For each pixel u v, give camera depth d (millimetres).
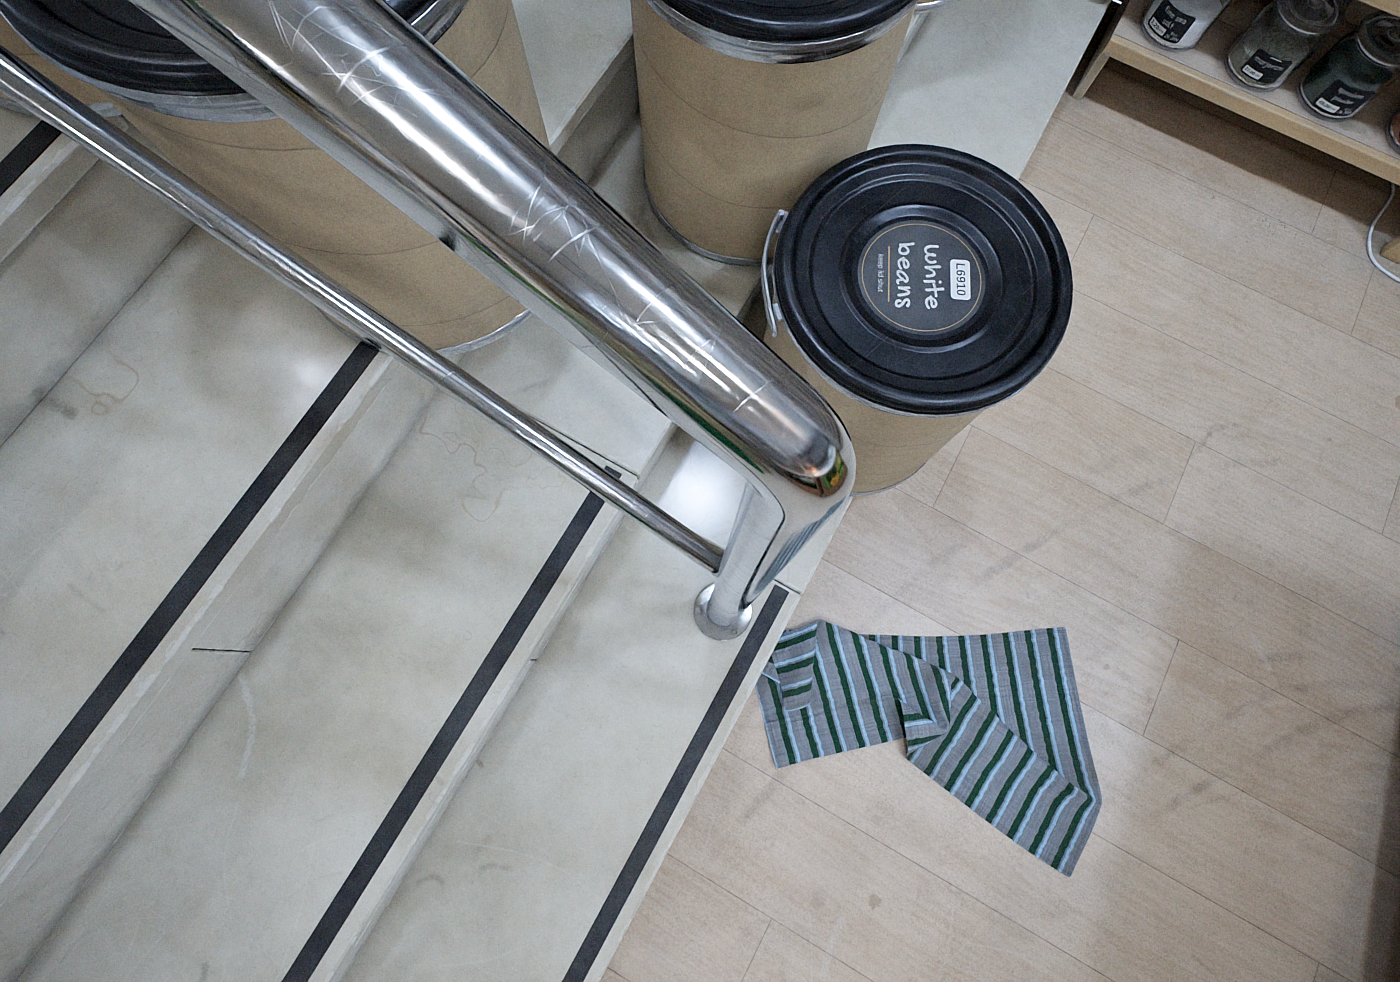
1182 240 1537
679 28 737
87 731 738
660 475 1194
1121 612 1327
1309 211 1562
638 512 683
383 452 981
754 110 798
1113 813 1236
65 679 752
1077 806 1232
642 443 1019
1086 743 1264
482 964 1004
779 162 877
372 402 863
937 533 1360
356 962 1002
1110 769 1255
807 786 1239
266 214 599
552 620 966
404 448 1011
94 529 793
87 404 831
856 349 814
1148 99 1632
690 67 775
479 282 752
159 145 553
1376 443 1424
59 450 816
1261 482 1398
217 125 495
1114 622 1322
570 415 1028
